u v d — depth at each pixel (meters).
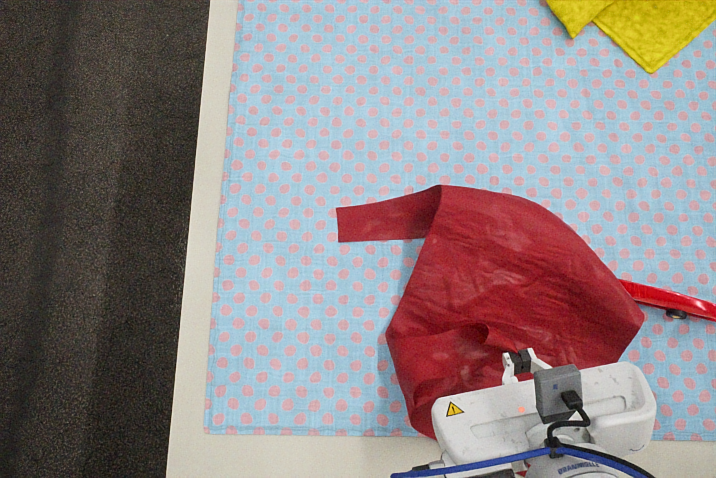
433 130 0.891
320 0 0.945
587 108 0.900
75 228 1.400
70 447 1.279
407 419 0.787
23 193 1.421
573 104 0.901
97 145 1.453
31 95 1.485
